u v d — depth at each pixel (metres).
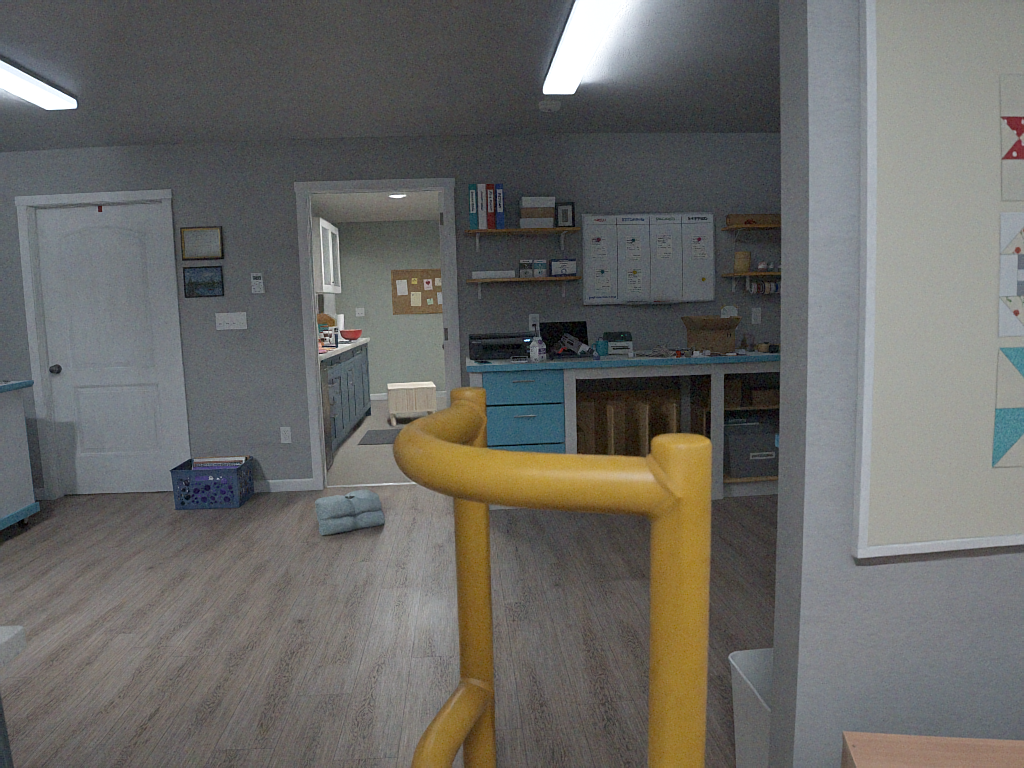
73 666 2.441
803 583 1.347
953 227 1.267
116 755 1.930
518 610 2.861
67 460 4.807
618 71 3.441
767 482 4.393
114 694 2.257
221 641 2.637
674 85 3.688
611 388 4.938
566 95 3.834
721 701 2.146
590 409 4.899
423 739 1.375
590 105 4.046
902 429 1.304
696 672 0.919
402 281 9.370
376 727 2.070
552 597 2.978
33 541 3.848
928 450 1.313
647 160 4.775
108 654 2.534
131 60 2.995
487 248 4.769
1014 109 1.247
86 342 4.728
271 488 4.841
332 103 3.828
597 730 2.025
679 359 4.171
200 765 1.891
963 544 1.335
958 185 1.258
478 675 1.582
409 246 9.339
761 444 4.350
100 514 4.369
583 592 3.019
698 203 4.832
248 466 4.679
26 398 4.664
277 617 2.844
